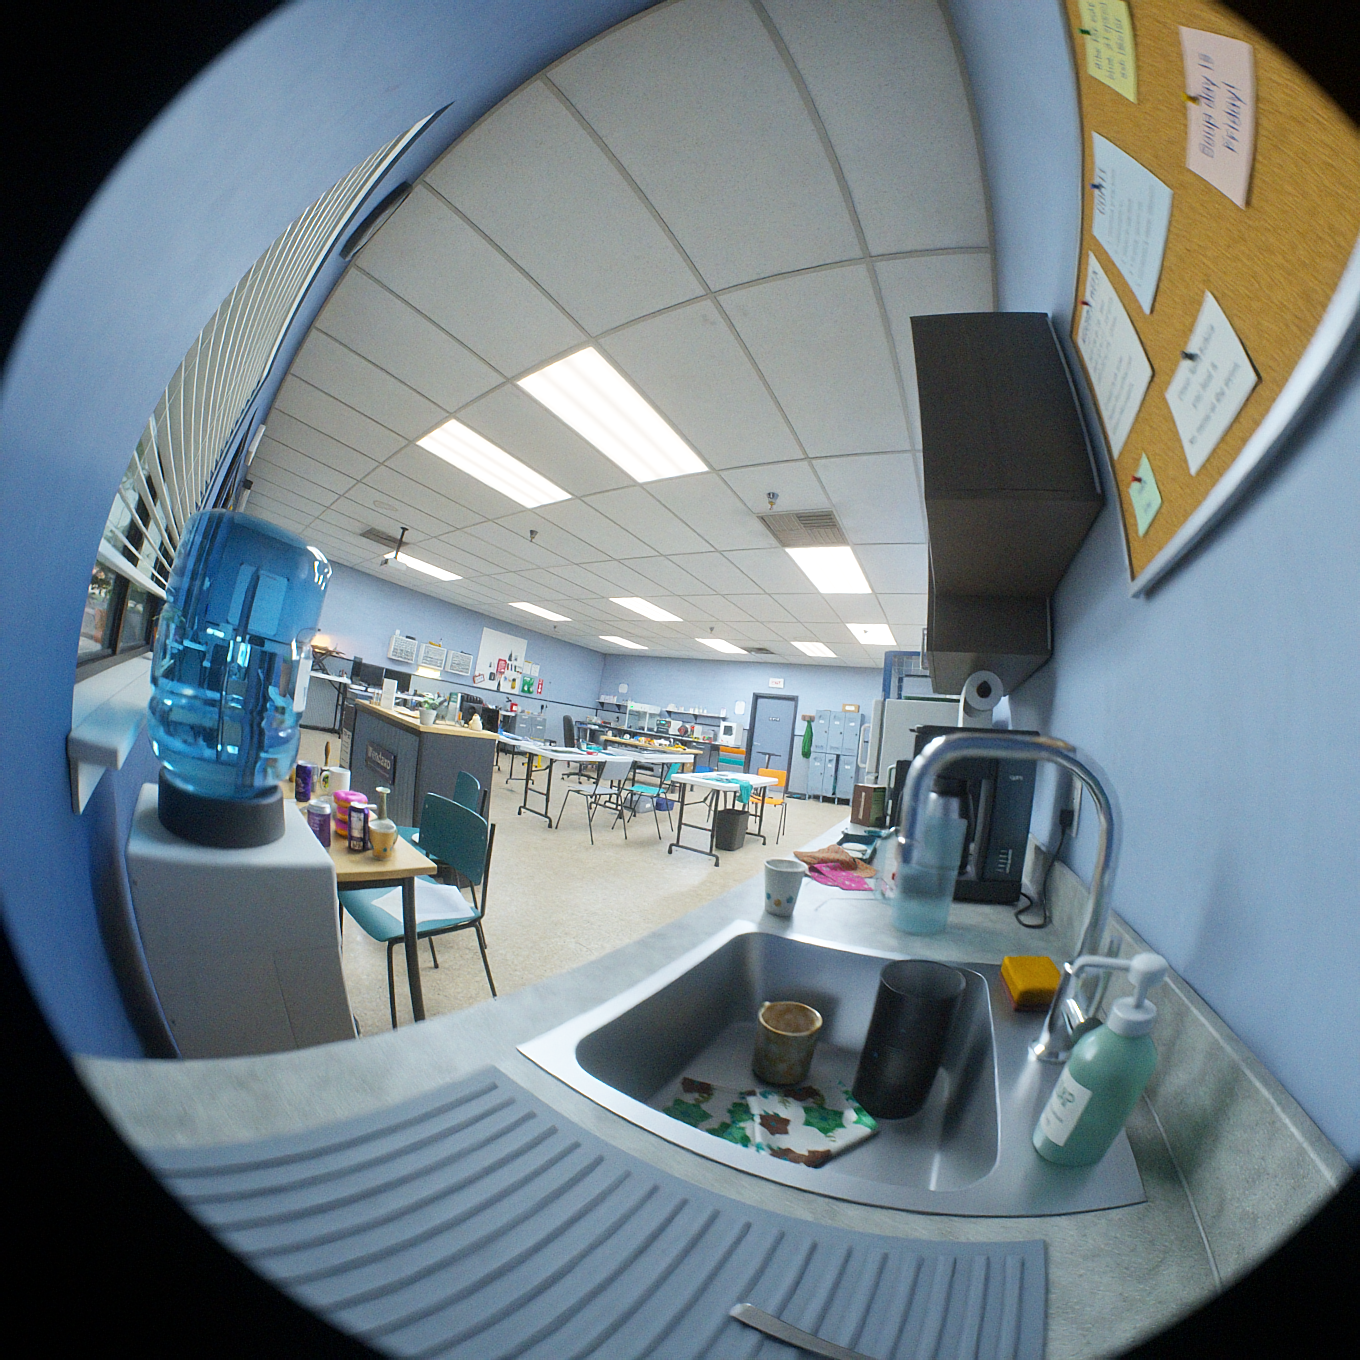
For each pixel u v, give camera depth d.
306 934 0.327
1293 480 0.150
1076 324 0.505
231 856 0.264
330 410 1.920
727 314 1.524
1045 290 0.651
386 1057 0.172
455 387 1.932
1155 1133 0.106
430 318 1.407
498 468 2.837
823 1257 0.086
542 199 0.936
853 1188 0.144
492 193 0.863
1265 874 0.160
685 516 3.468
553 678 10.320
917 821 0.372
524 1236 0.072
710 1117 0.335
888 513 3.014
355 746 2.595
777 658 9.455
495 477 2.968
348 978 0.950
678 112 0.666
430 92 0.170
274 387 1.232
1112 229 0.267
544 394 2.055
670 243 1.181
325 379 1.625
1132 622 0.503
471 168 0.735
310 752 3.816
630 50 0.432
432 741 2.218
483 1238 0.059
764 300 1.435
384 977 1.070
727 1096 0.378
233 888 0.248
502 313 1.463
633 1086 0.335
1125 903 0.393
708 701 10.465
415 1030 0.219
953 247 1.039
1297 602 0.164
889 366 1.693
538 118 0.613
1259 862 0.171
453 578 5.927
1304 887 0.113
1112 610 0.585
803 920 0.657
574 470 2.865
